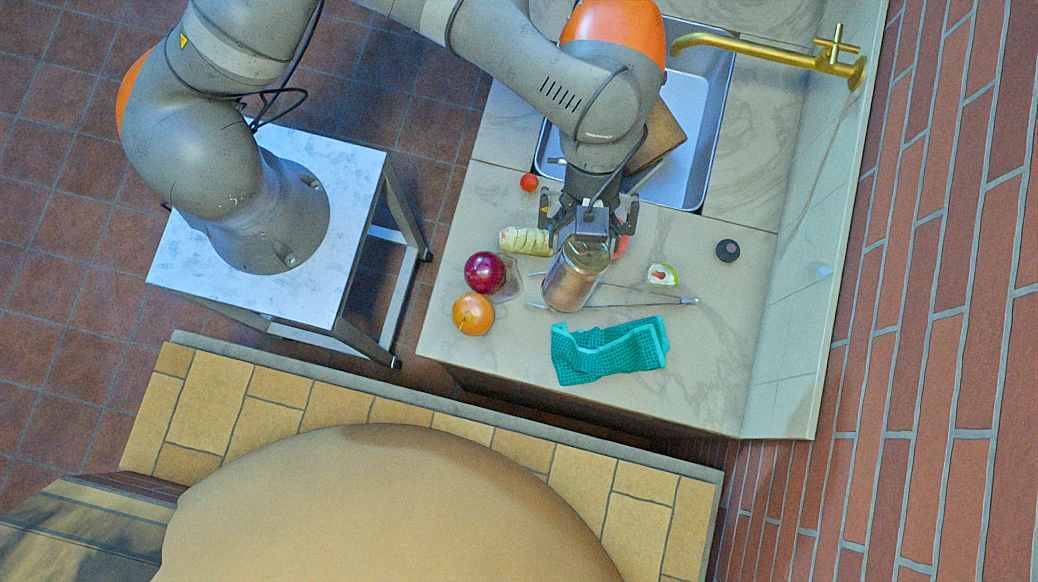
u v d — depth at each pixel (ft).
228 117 3.434
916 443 2.532
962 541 2.166
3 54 7.898
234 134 3.422
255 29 2.917
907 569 2.402
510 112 4.723
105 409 7.140
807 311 3.732
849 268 3.463
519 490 3.763
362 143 7.737
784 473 3.621
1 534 3.216
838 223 3.617
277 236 4.327
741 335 4.439
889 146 3.366
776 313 4.207
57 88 7.825
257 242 4.287
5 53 7.901
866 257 3.308
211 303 5.377
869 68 3.738
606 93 2.573
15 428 7.095
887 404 2.793
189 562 3.153
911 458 2.540
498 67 2.674
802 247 4.051
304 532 3.149
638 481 4.319
